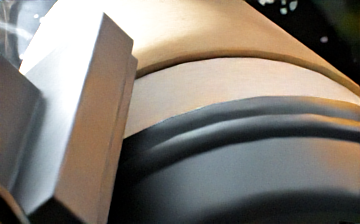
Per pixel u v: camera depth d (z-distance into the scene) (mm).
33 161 101
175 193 110
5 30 208
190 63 137
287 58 140
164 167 114
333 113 119
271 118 116
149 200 111
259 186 108
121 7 167
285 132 115
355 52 225
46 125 107
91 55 113
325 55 224
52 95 113
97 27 119
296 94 124
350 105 120
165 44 142
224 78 129
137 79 137
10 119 108
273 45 143
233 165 111
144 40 146
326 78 140
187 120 116
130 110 128
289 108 117
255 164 111
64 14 182
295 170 110
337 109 119
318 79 136
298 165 111
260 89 125
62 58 121
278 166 111
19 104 111
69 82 112
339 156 114
